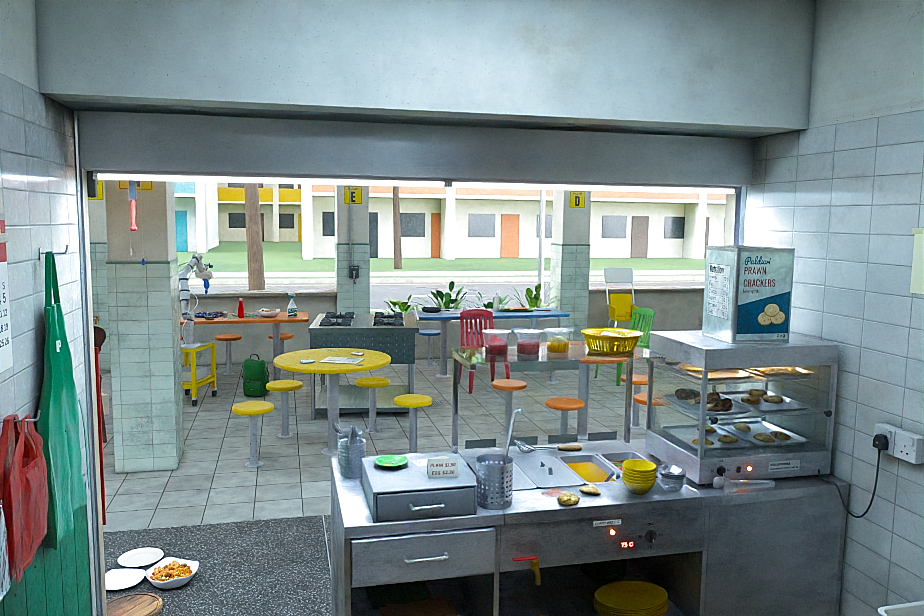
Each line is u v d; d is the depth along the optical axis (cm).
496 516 235.4
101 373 856.5
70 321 251.9
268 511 461.5
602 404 741.4
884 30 248.3
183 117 259.5
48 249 229.3
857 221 261.5
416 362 946.5
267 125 266.4
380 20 243.4
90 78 225.3
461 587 282.9
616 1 261.5
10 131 198.4
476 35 251.3
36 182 218.9
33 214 215.9
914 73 236.8
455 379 291.1
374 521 227.0
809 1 279.2
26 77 211.5
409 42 246.4
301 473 530.9
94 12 223.5
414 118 270.9
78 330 261.6
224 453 573.4
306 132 269.8
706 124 277.2
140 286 515.3
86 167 254.1
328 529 436.0
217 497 483.4
